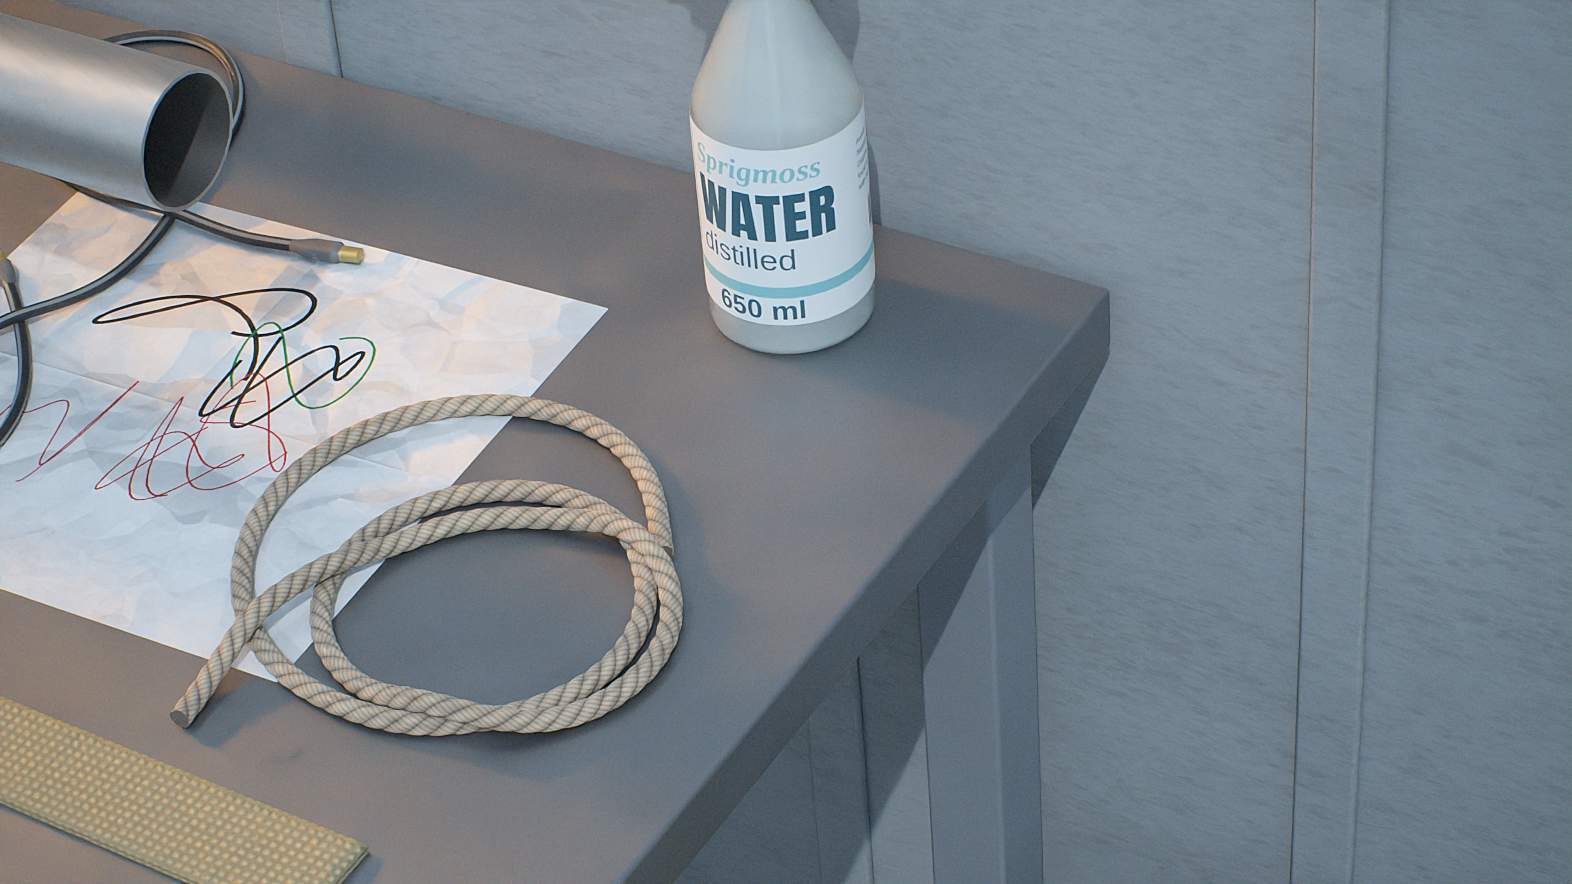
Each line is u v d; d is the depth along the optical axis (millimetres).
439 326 1753
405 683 1554
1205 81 1652
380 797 1499
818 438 1665
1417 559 1755
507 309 1760
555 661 1558
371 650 1572
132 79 1536
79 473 1683
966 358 1704
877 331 1725
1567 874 1825
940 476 1638
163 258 1815
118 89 1535
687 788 1492
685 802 1486
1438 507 1728
